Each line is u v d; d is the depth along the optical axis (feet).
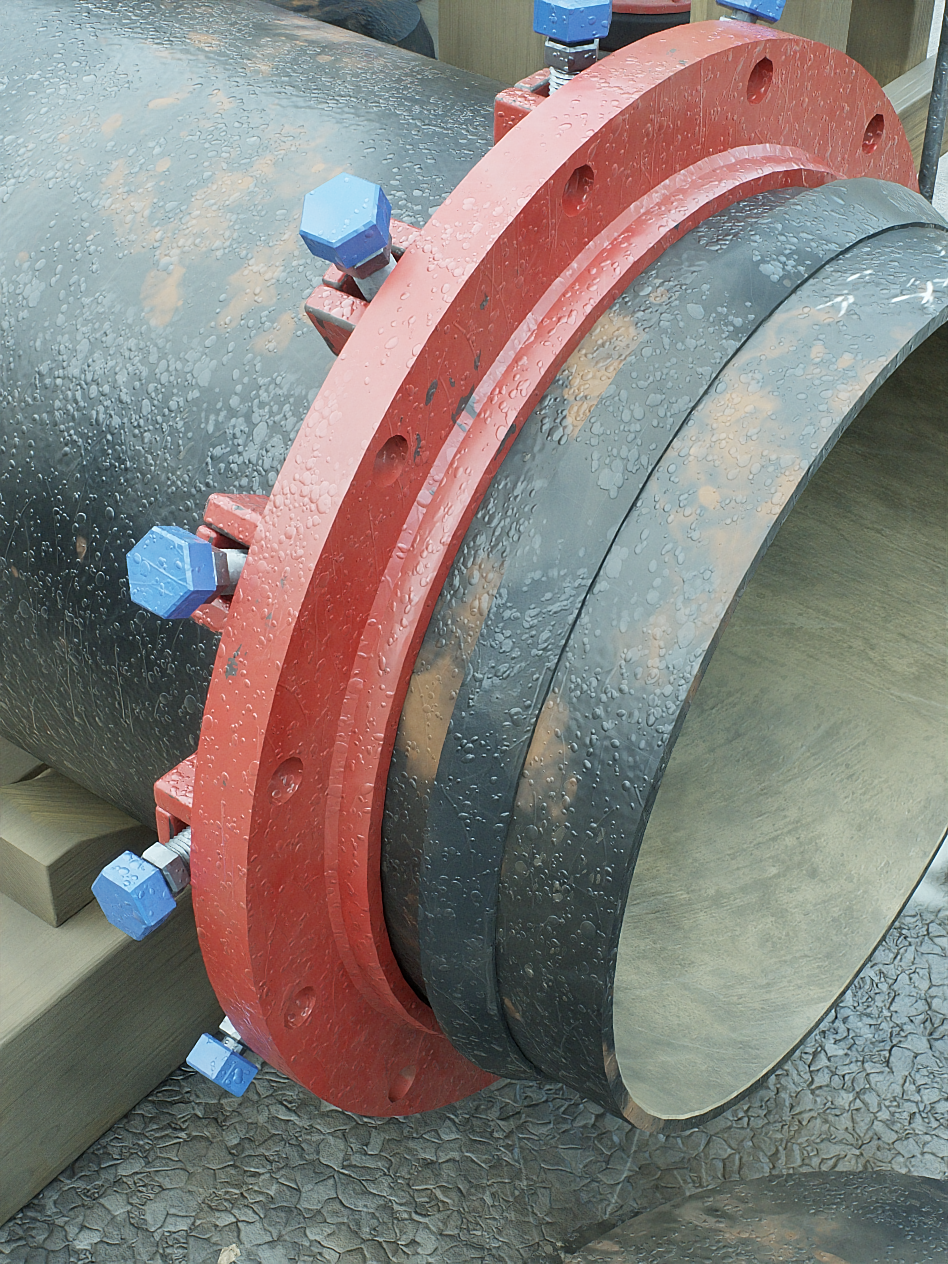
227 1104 4.054
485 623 2.661
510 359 2.753
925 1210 3.365
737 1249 3.272
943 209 7.046
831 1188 3.422
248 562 2.653
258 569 2.645
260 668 2.649
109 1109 3.960
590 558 2.638
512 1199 3.889
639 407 2.664
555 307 2.778
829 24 3.879
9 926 3.796
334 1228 3.834
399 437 2.658
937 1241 3.278
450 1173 3.933
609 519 2.639
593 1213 3.866
